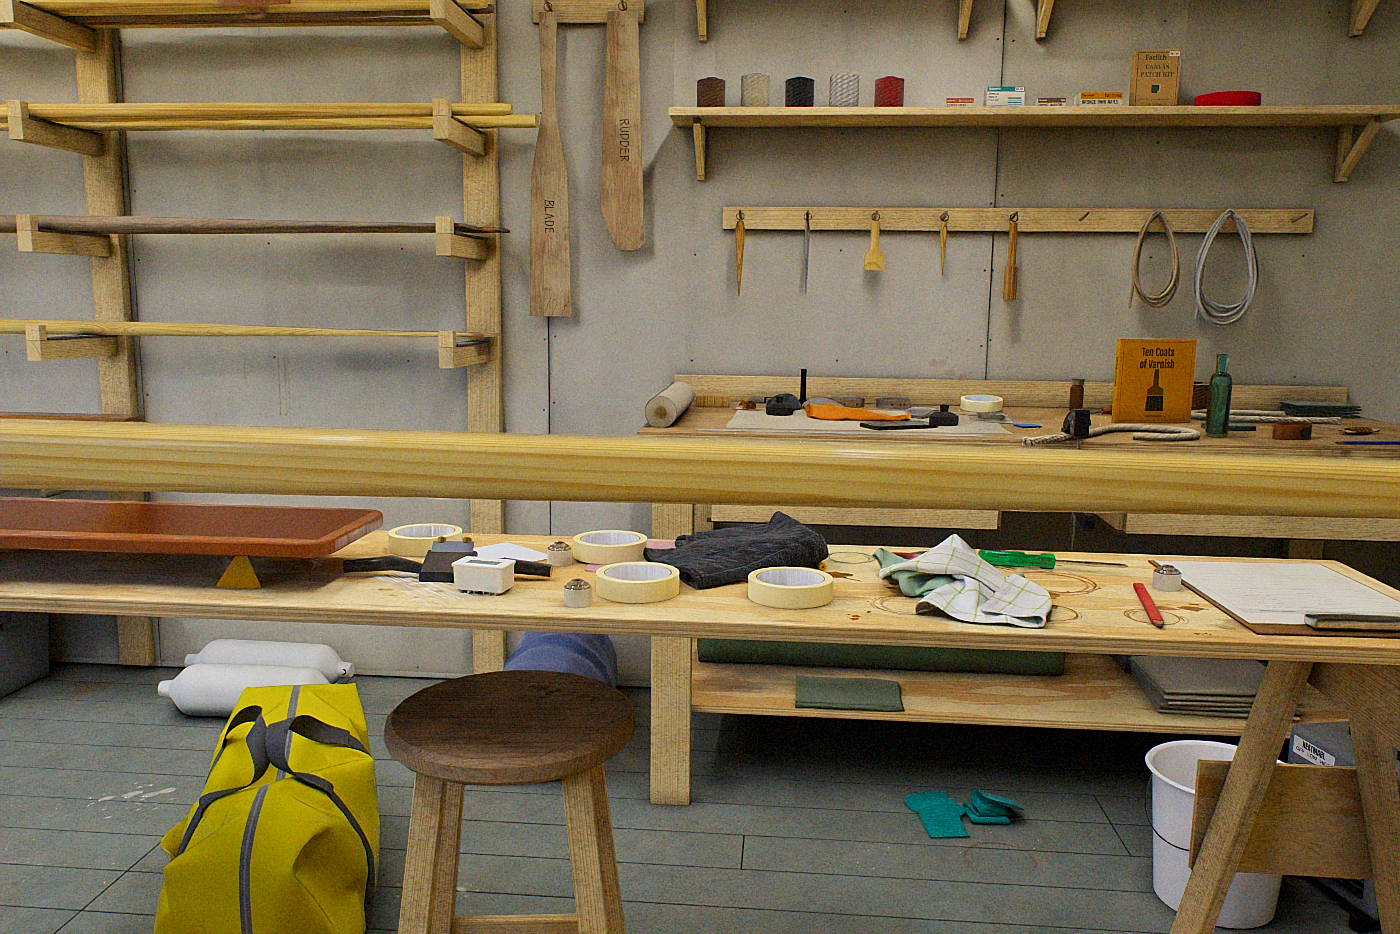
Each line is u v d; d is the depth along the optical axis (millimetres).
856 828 2343
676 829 2329
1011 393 2919
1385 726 1222
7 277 3143
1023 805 2459
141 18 2861
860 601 1238
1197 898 1459
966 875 2156
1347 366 2853
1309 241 2814
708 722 2918
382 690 3124
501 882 2110
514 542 1514
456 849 1493
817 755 2715
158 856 2192
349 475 989
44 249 2790
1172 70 2675
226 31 2978
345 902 1801
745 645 2681
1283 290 2838
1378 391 2856
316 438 991
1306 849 1481
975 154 2854
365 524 1337
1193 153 2806
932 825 2350
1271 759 1390
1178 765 2170
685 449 964
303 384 3113
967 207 2877
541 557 1424
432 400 3087
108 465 1007
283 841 1615
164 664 3288
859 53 2841
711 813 2403
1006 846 2273
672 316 2990
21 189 3099
